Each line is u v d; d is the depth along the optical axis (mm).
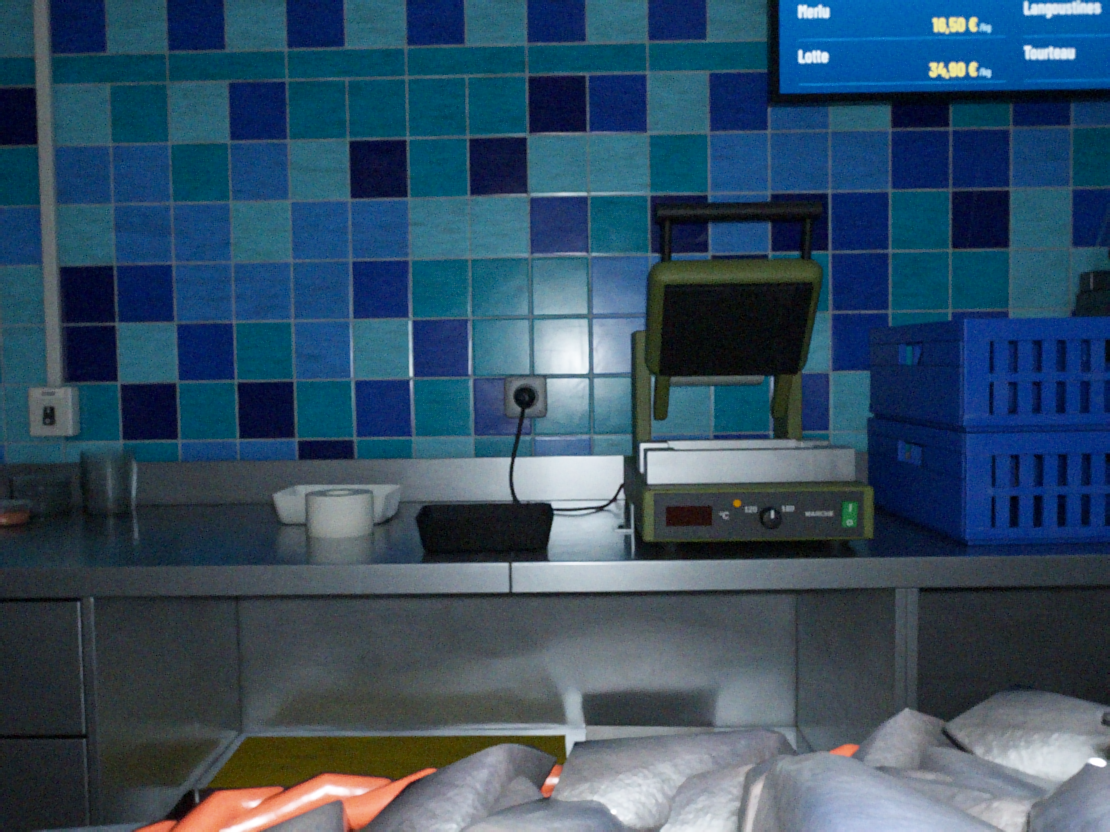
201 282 1852
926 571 1278
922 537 1416
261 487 1857
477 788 177
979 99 1740
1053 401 1337
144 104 1837
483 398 1856
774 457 1363
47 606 1301
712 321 1478
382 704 1869
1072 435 1335
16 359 1865
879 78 1737
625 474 1711
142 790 1440
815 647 1710
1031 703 190
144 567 1293
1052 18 1727
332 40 1826
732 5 1813
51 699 1307
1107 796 112
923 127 1819
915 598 1284
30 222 1851
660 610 1852
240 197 1843
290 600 1861
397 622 1860
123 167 1844
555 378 1852
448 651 1862
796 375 1646
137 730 1427
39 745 1311
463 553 1350
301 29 1826
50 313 1843
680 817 170
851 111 1819
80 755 1310
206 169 1842
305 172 1839
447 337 1851
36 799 1314
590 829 149
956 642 1847
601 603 1853
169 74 1834
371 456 1864
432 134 1832
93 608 1302
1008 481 1340
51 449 1872
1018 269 1829
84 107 1839
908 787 115
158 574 1292
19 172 1847
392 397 1858
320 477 1855
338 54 1827
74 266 1854
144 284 1854
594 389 1852
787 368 1539
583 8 1817
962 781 166
